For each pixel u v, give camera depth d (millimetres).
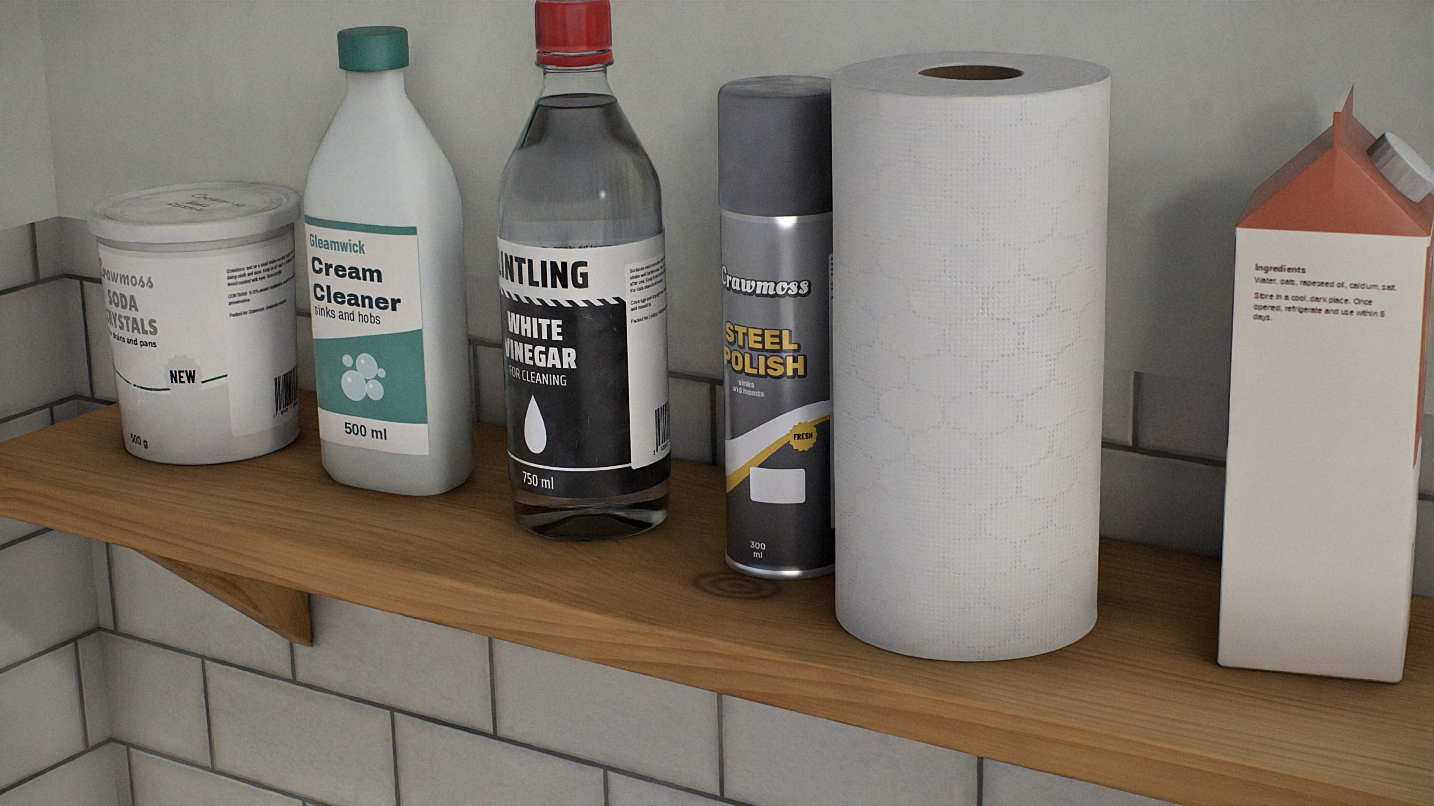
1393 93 997
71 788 1545
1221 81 1037
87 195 1451
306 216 1186
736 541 1085
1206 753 896
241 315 1235
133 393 1251
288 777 1482
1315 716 924
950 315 943
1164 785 908
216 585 1357
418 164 1156
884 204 944
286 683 1461
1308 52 1013
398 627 1396
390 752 1426
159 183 1414
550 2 1080
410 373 1177
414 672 1398
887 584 988
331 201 1171
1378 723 917
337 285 1182
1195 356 1077
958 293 940
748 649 1003
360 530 1152
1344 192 904
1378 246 905
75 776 1546
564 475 1117
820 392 1057
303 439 1292
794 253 1035
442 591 1090
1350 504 935
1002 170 926
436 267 1167
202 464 1253
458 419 1197
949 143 924
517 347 1113
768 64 1162
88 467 1254
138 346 1238
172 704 1525
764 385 1053
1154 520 1108
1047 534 975
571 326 1096
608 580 1081
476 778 1392
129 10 1392
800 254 1036
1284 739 905
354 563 1116
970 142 923
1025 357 949
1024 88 930
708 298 1216
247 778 1503
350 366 1191
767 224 1033
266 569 1150
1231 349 935
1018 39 1086
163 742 1540
